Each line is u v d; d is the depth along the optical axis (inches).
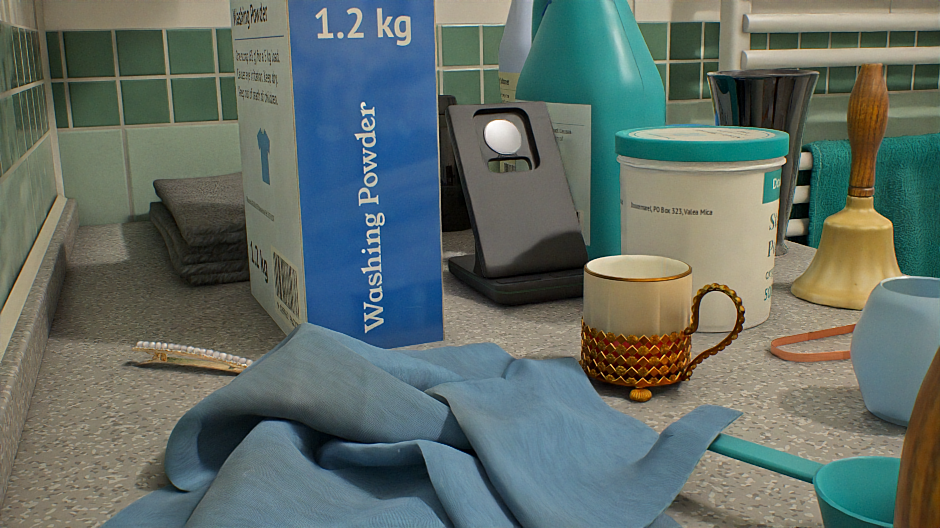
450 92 42.50
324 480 13.96
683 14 45.75
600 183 28.54
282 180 21.48
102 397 19.13
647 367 18.38
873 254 24.40
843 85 49.92
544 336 22.55
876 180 46.66
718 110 29.56
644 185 22.39
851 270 24.48
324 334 16.12
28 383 18.63
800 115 28.80
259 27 21.98
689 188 21.70
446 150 34.65
